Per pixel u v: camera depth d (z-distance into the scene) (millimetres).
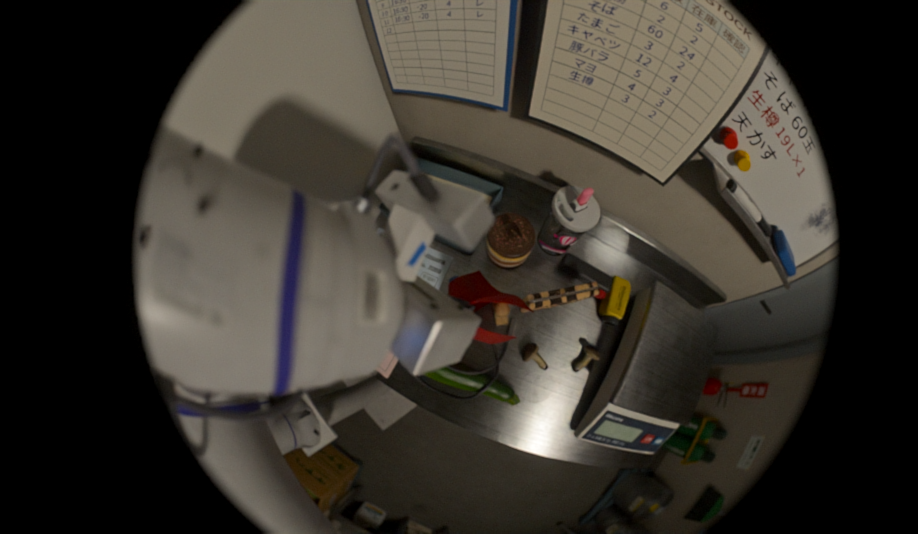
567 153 323
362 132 315
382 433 953
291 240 52
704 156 170
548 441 314
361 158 348
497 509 760
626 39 99
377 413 988
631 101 160
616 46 113
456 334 134
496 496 809
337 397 610
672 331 295
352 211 92
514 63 214
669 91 120
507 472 884
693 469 405
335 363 66
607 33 104
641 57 108
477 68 210
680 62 83
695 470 382
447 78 240
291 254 51
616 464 277
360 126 302
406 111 383
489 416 335
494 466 902
